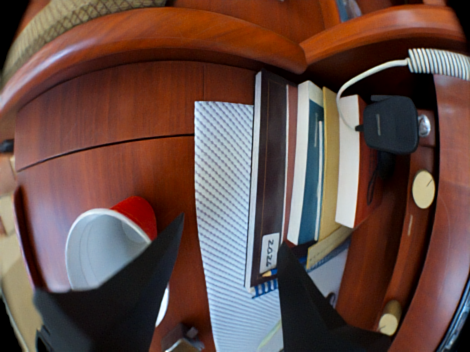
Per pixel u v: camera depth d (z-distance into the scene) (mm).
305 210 217
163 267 62
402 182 253
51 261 96
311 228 230
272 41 150
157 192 175
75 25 62
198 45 131
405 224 126
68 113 105
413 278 103
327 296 392
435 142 74
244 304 249
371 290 328
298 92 220
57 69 60
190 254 201
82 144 123
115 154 147
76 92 108
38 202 84
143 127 160
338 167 235
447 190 53
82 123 119
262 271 231
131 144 155
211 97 193
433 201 84
